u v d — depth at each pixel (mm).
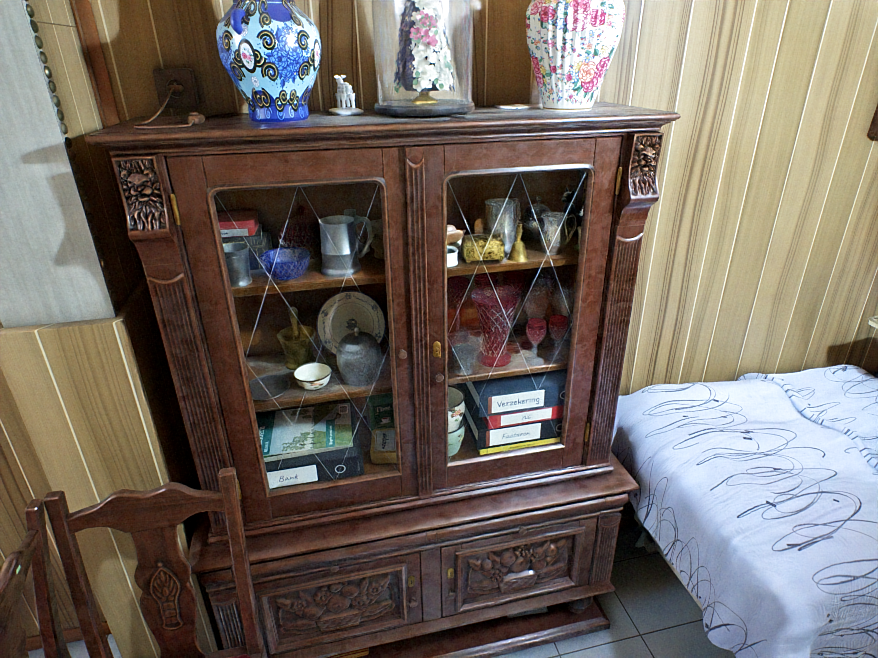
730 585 1387
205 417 1324
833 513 1425
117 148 1045
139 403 1313
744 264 1934
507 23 1426
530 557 1738
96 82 1272
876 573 1311
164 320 1203
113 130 1070
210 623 1664
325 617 1637
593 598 2032
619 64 1538
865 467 1601
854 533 1373
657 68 1567
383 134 1135
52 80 1062
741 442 1651
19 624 1158
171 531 1310
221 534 1486
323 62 1367
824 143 1801
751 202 1832
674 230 1809
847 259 2034
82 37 1222
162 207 1091
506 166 1245
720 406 1810
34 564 1251
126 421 1325
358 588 1625
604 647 1904
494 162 1235
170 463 1453
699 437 1669
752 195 1821
